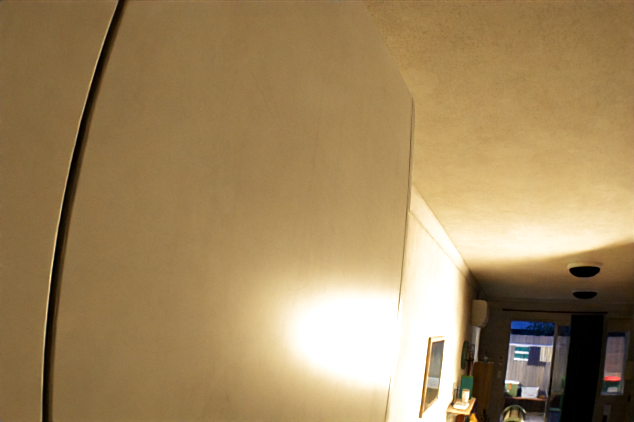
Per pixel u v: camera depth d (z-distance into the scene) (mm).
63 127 116
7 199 96
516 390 8100
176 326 166
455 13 615
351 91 335
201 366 179
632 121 724
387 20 675
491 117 917
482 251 2579
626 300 4942
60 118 114
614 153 896
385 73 418
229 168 199
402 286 481
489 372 5210
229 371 197
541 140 958
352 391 346
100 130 130
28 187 104
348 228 330
